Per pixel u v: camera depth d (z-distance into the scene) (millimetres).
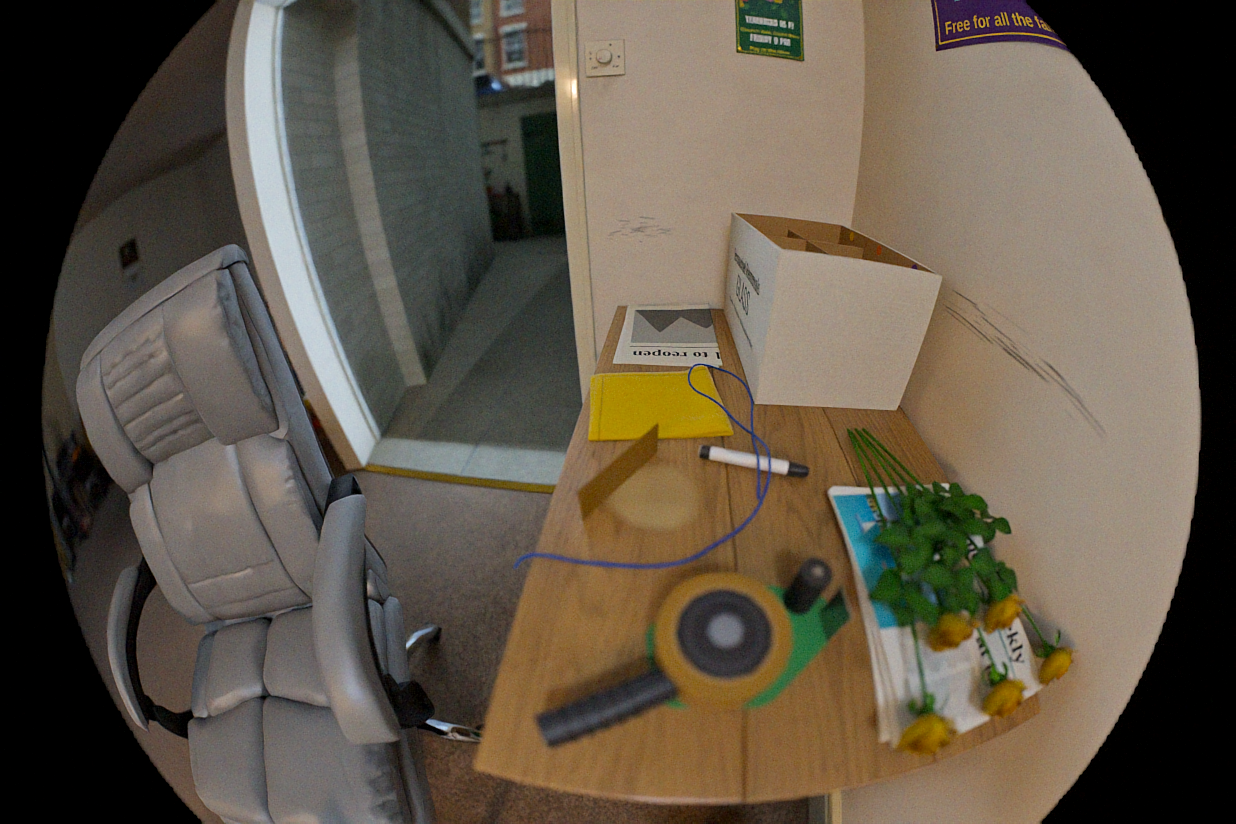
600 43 561
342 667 275
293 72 714
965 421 402
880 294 434
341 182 1270
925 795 258
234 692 314
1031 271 256
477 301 3185
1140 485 109
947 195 386
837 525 378
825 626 281
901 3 285
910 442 477
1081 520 186
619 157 723
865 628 279
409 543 1196
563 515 411
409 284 1868
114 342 217
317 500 489
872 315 454
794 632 287
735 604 265
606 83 622
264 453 416
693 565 355
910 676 220
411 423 1764
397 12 1162
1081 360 197
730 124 648
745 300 625
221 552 384
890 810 308
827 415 538
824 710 229
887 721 204
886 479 425
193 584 359
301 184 985
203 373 322
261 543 416
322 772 262
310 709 346
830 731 213
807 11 448
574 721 210
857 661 257
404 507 1329
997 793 137
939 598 251
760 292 525
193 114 1045
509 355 2290
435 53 1910
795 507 404
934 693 202
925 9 240
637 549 374
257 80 558
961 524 298
